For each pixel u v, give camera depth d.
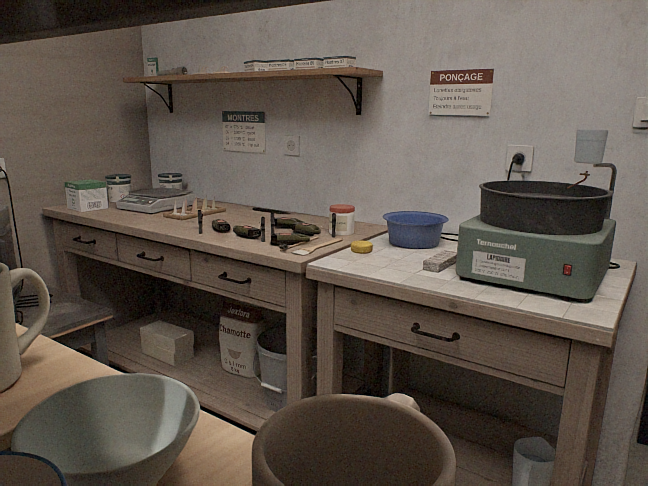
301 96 2.152
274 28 2.159
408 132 1.914
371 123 1.993
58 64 2.313
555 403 1.807
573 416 1.193
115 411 0.367
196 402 0.341
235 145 2.411
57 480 0.182
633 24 1.459
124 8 0.302
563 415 1.206
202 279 1.843
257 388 2.104
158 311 2.904
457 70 1.759
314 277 1.510
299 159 2.224
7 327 0.444
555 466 1.242
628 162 1.535
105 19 0.314
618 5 1.470
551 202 1.226
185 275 1.893
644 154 1.508
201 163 2.574
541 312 1.163
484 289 1.315
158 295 2.873
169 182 2.527
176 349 2.261
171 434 0.348
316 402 0.252
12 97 2.177
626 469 1.942
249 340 2.128
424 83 1.841
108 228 2.062
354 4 1.932
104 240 2.149
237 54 2.301
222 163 2.491
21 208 2.277
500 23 1.657
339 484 0.268
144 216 2.166
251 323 2.126
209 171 2.553
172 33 2.505
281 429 0.241
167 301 2.914
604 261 1.307
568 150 1.620
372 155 2.019
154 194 2.290
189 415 0.338
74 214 2.193
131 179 2.715
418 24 1.810
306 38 2.081
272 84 2.225
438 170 1.878
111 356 2.361
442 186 1.881
